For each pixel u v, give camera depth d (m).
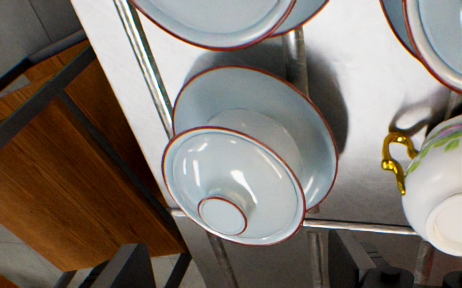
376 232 0.368
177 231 1.051
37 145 0.869
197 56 0.270
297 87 0.271
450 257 0.376
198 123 0.301
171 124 0.313
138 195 0.945
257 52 0.261
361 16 0.234
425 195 0.238
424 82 0.257
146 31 0.263
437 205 0.230
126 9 0.252
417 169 0.240
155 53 0.274
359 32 0.241
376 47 0.246
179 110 0.287
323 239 0.388
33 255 2.151
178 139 0.247
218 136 0.240
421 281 0.406
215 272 0.464
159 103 0.300
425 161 0.236
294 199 0.265
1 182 0.987
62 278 1.258
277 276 0.449
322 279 0.434
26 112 0.729
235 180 0.250
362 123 0.286
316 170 0.311
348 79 0.264
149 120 0.317
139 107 0.309
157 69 0.282
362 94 0.270
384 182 0.323
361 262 0.114
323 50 0.253
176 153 0.257
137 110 0.312
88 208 1.005
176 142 0.250
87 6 0.258
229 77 0.265
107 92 0.991
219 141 0.240
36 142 0.863
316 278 0.434
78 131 0.820
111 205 0.980
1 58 1.262
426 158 0.236
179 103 0.282
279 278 0.451
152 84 0.289
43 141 0.857
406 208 0.257
